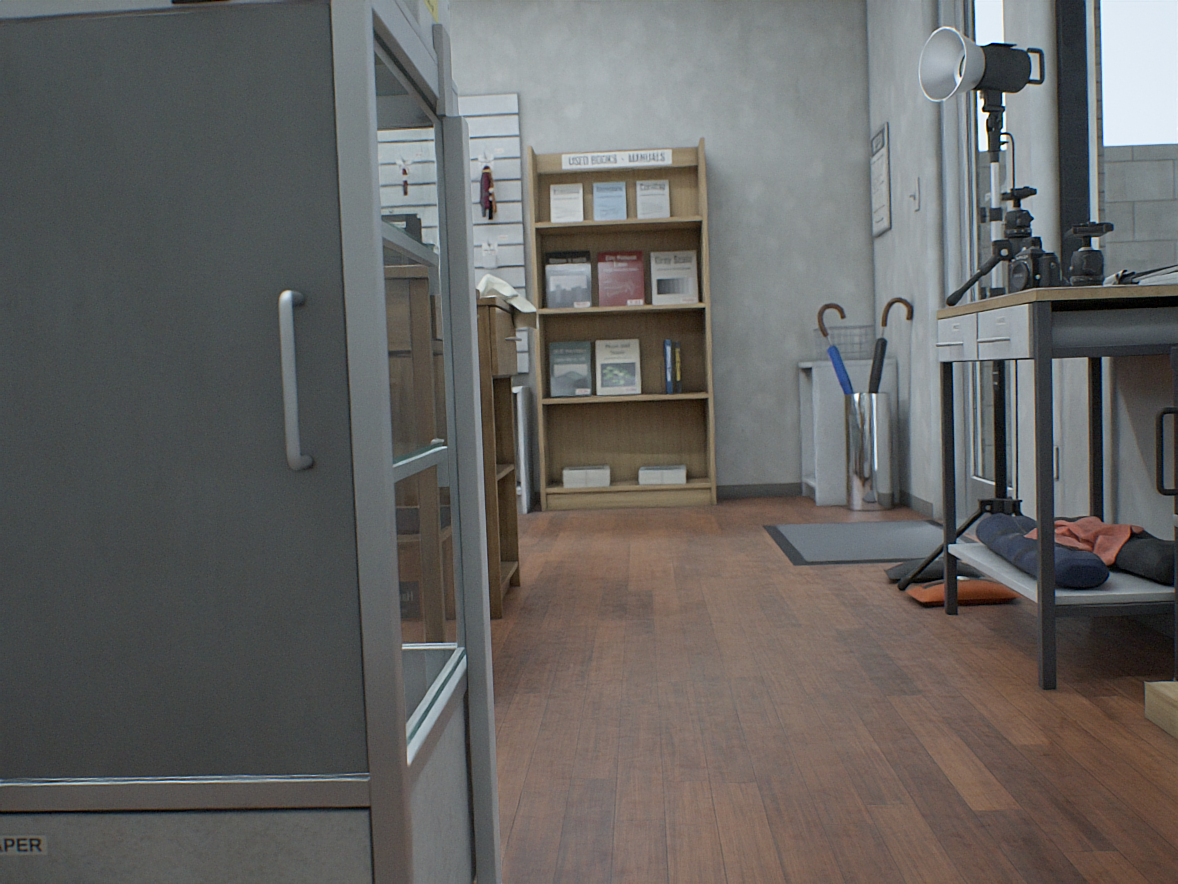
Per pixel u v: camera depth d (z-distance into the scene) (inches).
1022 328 83.18
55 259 34.06
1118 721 74.59
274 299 33.84
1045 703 79.24
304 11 33.29
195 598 34.50
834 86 211.10
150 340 34.08
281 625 34.44
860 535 160.42
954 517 107.89
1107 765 66.61
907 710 79.02
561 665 95.27
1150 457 99.14
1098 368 106.46
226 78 33.51
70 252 34.03
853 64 210.71
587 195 213.84
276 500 34.21
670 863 55.81
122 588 34.59
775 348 214.52
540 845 58.58
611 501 206.19
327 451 34.05
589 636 105.52
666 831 59.76
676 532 172.18
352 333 33.68
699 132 212.69
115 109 33.71
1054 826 58.22
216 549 34.38
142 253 33.93
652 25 211.87
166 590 34.53
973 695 81.91
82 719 34.90
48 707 34.92
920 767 67.70
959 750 70.38
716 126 212.49
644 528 178.03
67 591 34.67
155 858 35.11
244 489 34.23
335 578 34.28
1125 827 57.66
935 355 173.74
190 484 34.30
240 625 34.49
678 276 211.94
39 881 35.32
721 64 211.76
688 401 215.36
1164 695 72.08
